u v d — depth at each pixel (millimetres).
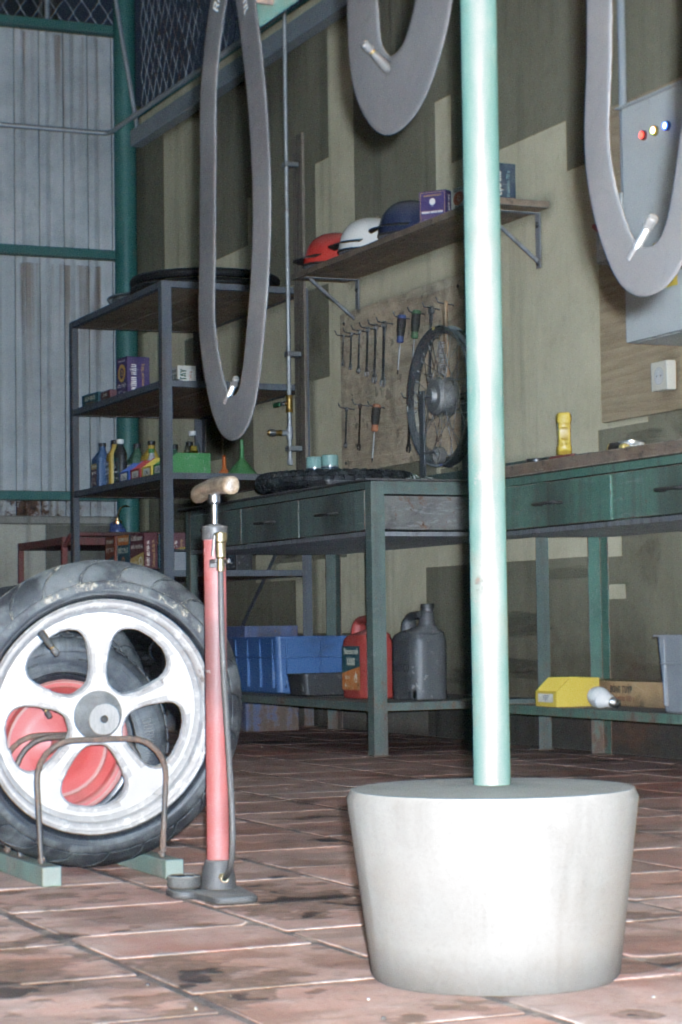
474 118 2462
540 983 2296
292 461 8432
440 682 6744
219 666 3210
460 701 6643
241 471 8770
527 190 7052
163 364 8408
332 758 6487
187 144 10058
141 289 8689
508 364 7161
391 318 7956
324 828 4236
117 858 3474
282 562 8948
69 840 3432
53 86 10724
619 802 2341
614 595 6531
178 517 10127
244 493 9351
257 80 2871
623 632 6482
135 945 2703
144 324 9493
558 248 6862
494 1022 2146
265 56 8956
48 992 2363
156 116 10222
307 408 8427
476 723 2433
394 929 2340
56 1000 2312
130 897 3189
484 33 2467
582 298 6721
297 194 8511
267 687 7698
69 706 3438
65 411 10666
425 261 7741
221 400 2977
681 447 5390
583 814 2302
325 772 5863
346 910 3009
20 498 10463
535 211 6960
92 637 3444
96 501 10718
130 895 3213
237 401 2923
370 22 2538
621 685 6068
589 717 5842
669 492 5483
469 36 2470
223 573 3195
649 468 5572
